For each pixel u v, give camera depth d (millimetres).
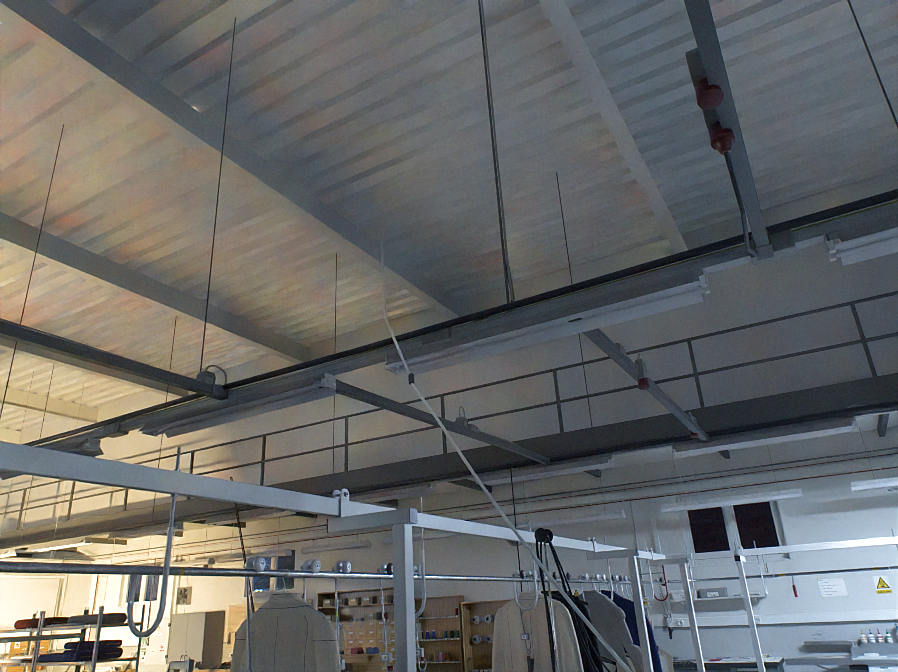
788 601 7848
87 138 7370
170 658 11858
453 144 7679
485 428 10625
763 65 6874
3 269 9781
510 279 3523
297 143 7569
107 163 7783
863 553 7628
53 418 16727
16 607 12920
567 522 8605
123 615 8059
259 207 8649
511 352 10822
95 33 6078
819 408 7069
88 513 15118
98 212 8688
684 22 6220
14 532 13913
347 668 8028
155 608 13095
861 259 2811
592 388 9921
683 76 6960
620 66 6728
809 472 8093
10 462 1465
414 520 2263
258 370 13744
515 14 6041
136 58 6296
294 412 12854
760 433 6119
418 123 7421
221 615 12057
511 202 8841
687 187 8850
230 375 14137
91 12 5788
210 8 5846
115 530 10262
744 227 2274
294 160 7908
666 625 8423
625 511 9119
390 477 9565
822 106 7400
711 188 8778
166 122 6532
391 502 10849
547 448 8487
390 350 3773
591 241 10023
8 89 6648
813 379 8454
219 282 10498
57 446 5130
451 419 11001
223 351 13177
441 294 11008
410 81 6827
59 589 13696
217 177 8134
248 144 7534
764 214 9433
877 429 7872
